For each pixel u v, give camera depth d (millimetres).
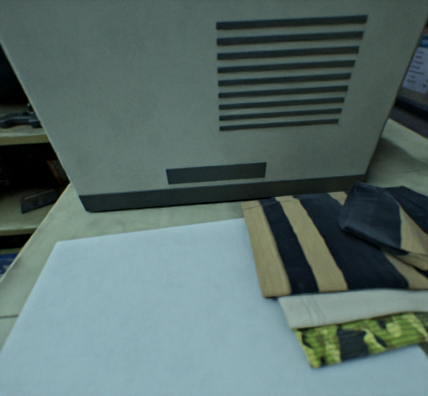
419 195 296
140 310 194
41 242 273
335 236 223
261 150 275
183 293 204
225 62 217
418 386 149
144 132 251
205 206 314
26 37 195
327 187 315
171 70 218
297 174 300
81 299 203
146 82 222
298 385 152
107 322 187
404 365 158
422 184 335
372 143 281
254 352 167
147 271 223
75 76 214
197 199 310
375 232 225
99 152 261
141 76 219
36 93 220
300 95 240
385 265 200
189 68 218
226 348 170
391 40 217
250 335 176
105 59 208
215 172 287
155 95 230
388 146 428
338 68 228
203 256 235
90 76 215
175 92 229
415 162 381
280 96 239
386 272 193
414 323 173
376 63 228
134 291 208
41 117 234
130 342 175
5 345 176
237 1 191
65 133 245
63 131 244
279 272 196
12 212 986
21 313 195
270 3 194
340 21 204
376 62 227
